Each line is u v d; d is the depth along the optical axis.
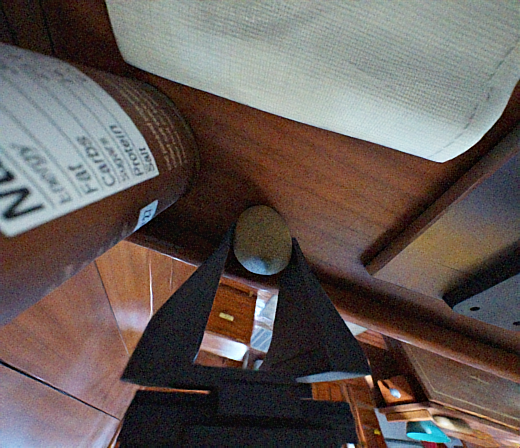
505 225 0.096
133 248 0.246
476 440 0.884
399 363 1.078
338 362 0.065
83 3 0.080
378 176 0.103
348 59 0.071
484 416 0.739
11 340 0.133
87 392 0.277
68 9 0.082
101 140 0.052
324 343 0.069
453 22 0.064
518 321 0.127
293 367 0.087
